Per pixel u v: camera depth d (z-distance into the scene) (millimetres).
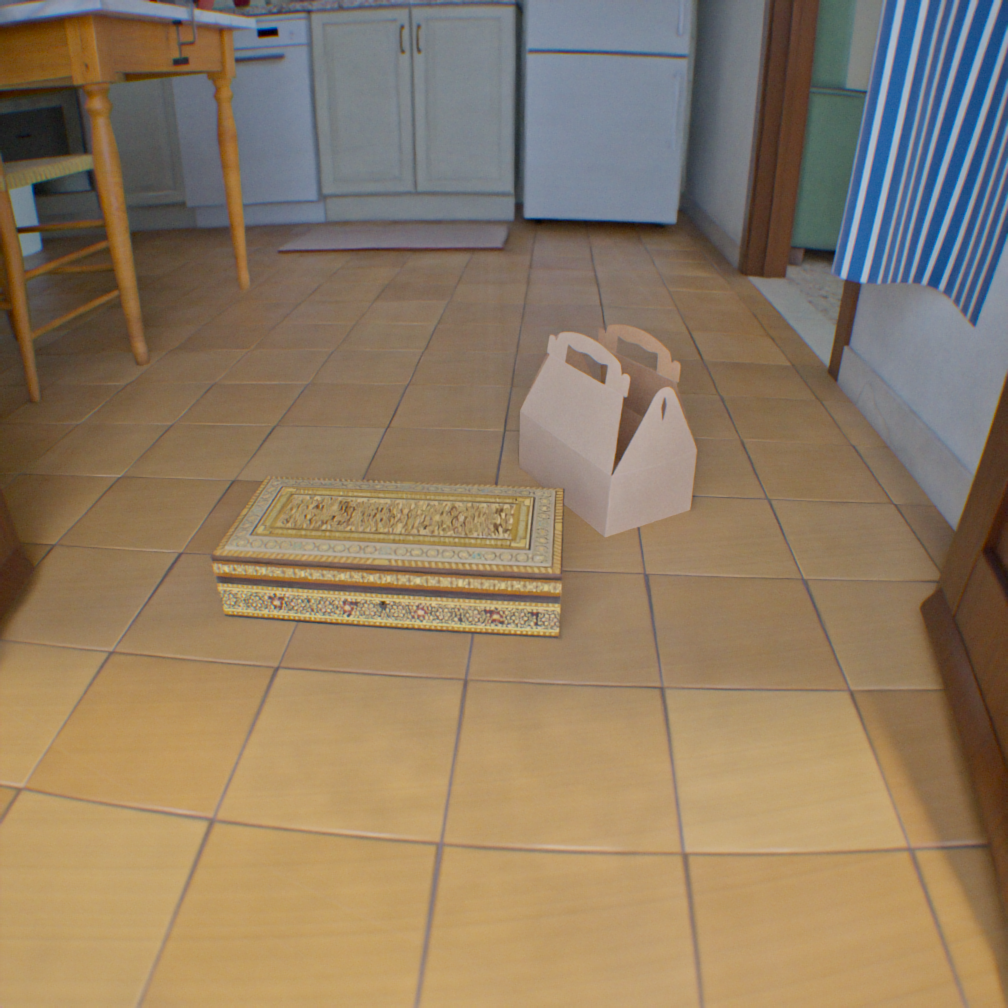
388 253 2507
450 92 2750
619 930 530
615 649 809
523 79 3196
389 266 2336
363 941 520
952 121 927
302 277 2234
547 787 651
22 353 1370
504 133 2821
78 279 2369
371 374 1508
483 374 1507
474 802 636
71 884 541
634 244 2667
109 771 647
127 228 1437
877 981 480
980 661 666
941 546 979
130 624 835
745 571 933
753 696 744
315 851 588
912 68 860
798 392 1452
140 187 2992
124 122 2842
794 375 1534
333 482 940
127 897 537
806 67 1948
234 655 793
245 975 490
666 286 2148
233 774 656
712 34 2694
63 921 512
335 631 831
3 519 831
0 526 823
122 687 743
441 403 1380
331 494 908
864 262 999
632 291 2081
